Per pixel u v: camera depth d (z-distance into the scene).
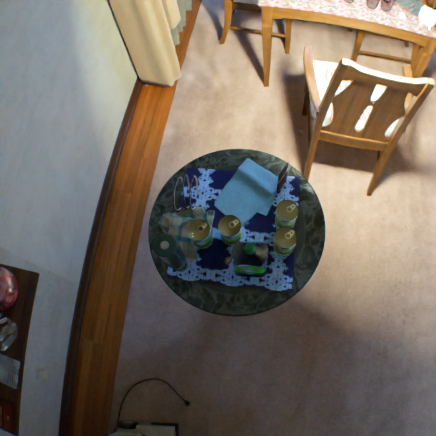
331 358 1.715
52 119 1.490
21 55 1.165
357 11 1.622
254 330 1.812
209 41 2.584
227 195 1.361
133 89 2.376
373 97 1.693
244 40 2.557
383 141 1.644
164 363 1.786
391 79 1.107
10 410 0.924
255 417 1.640
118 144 2.249
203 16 2.715
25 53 1.187
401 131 1.483
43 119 1.419
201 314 1.868
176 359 1.790
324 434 1.562
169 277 1.274
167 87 2.456
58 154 1.588
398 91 1.187
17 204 1.313
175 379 1.750
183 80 2.451
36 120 1.368
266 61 2.120
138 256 2.014
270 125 2.246
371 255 1.891
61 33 1.402
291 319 1.814
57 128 1.545
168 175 2.181
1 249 1.224
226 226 1.214
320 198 2.040
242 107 2.316
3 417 0.886
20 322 1.059
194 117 2.320
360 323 1.764
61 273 1.711
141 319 1.883
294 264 1.253
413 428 1.494
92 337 1.876
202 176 1.405
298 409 1.633
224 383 1.723
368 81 1.173
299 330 1.789
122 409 1.703
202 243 1.238
